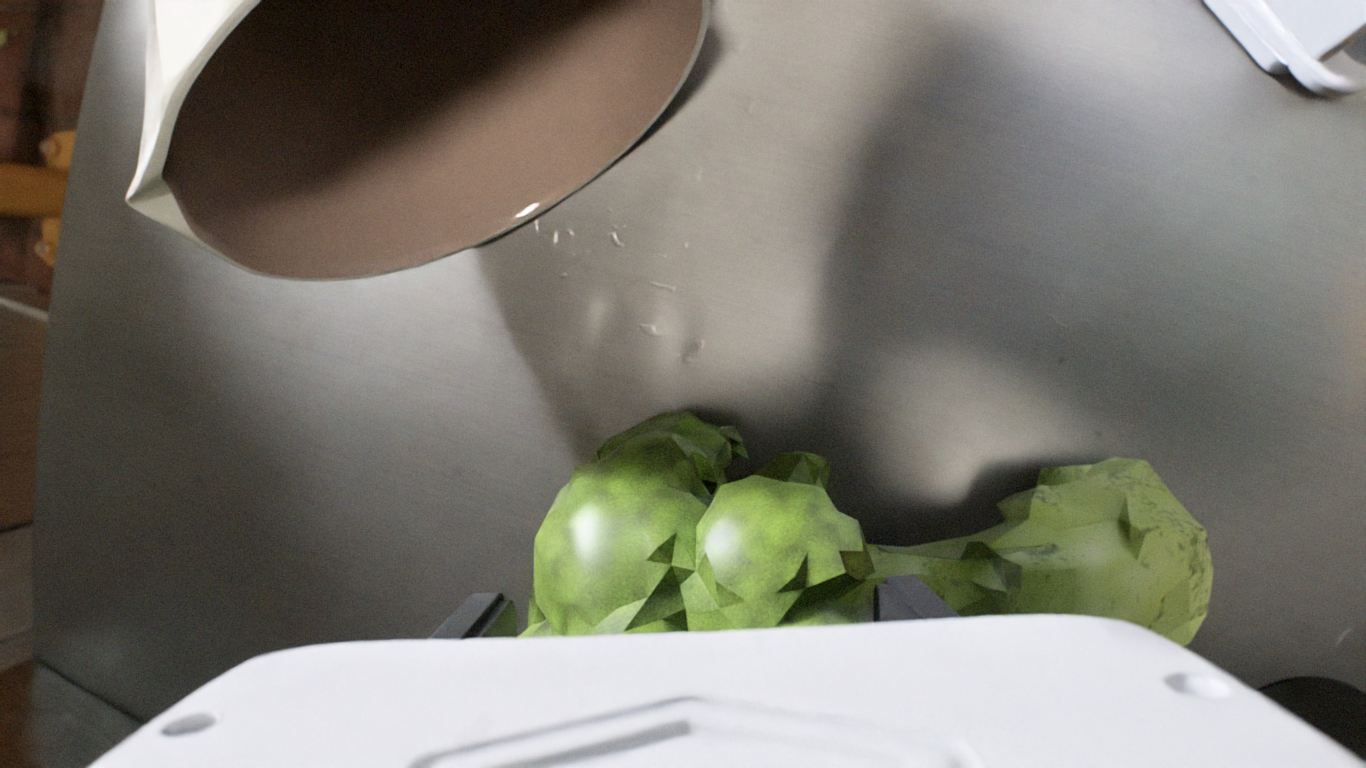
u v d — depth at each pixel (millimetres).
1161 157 223
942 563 176
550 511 174
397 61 255
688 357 261
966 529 249
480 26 254
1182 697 59
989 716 58
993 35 229
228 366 299
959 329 242
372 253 243
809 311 251
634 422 267
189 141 190
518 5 248
